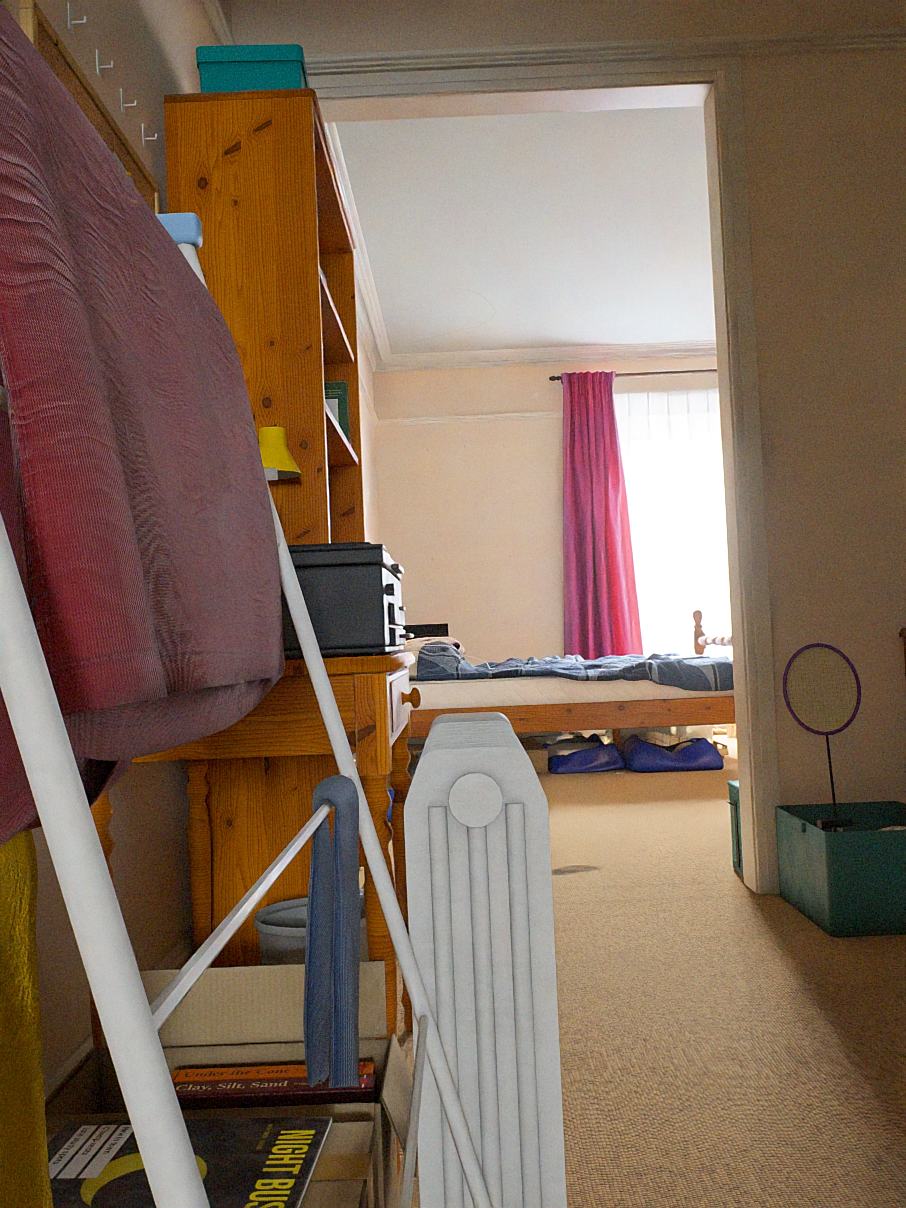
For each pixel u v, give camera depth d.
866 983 2.078
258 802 2.014
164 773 1.950
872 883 2.390
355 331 2.831
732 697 5.275
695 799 4.450
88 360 0.375
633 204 5.023
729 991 2.066
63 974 1.432
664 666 5.321
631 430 7.787
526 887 0.915
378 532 7.505
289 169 2.052
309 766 2.015
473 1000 0.915
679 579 7.509
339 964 0.659
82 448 0.355
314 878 0.691
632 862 3.273
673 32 2.900
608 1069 1.720
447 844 0.918
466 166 4.544
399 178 4.633
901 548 2.851
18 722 0.286
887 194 2.882
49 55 1.491
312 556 1.414
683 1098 1.601
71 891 0.284
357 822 0.751
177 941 1.980
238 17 2.909
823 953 2.280
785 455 2.861
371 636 1.410
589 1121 1.538
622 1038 1.849
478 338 7.134
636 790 4.780
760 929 2.483
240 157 2.054
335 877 0.680
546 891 0.918
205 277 2.047
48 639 0.331
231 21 2.907
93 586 0.345
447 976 0.909
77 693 0.334
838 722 2.837
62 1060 1.416
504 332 7.021
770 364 2.869
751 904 2.712
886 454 2.859
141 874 1.788
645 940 2.434
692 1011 1.966
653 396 7.543
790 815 2.637
